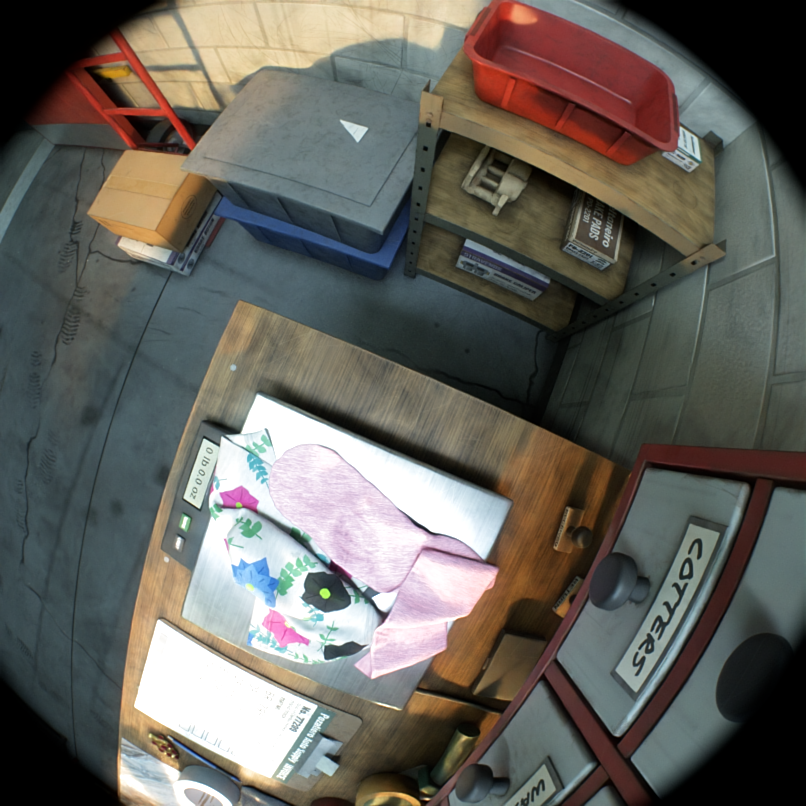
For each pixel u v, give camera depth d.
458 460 0.497
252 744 0.481
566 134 0.541
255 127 0.874
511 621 0.491
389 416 0.498
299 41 0.768
